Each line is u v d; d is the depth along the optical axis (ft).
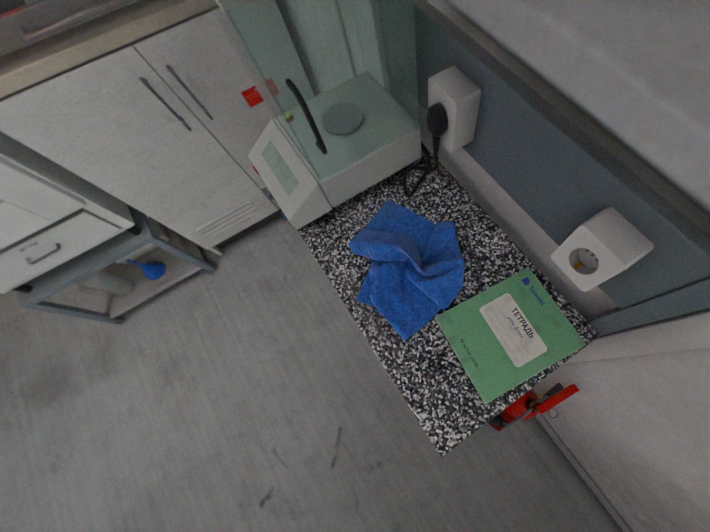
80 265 3.305
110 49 2.145
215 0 0.663
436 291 1.243
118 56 2.199
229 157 3.287
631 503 2.458
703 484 1.422
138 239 3.385
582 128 0.890
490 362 1.205
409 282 1.343
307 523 3.305
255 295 4.237
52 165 2.688
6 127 2.163
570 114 0.910
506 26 0.240
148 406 3.796
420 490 3.361
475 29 1.059
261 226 4.615
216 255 4.480
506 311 1.272
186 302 4.248
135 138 2.658
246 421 3.685
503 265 1.364
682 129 0.179
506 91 0.936
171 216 3.454
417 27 1.125
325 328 4.032
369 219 1.477
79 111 2.314
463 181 1.713
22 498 3.511
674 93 0.178
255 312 4.152
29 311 4.309
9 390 3.942
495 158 1.182
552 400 1.908
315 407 3.703
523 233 1.492
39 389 3.929
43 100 2.161
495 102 1.004
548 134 0.894
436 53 1.118
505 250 1.388
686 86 0.179
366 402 3.696
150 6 2.151
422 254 1.376
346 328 4.019
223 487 3.457
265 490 3.428
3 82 1.990
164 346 4.048
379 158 1.353
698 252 0.717
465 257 1.386
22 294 3.217
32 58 2.013
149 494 3.467
